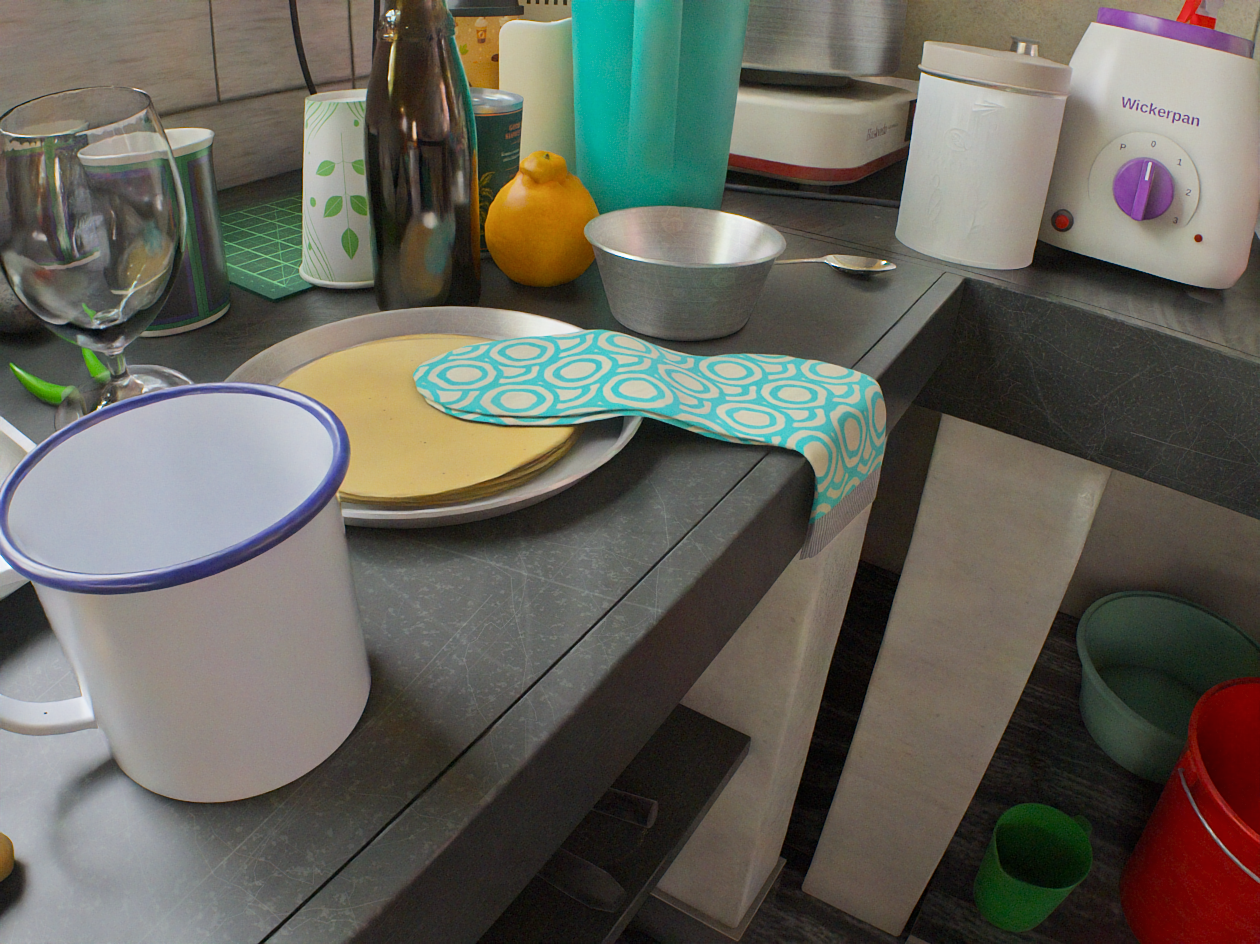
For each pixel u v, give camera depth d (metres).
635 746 0.288
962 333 0.598
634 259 0.416
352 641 0.216
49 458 0.195
